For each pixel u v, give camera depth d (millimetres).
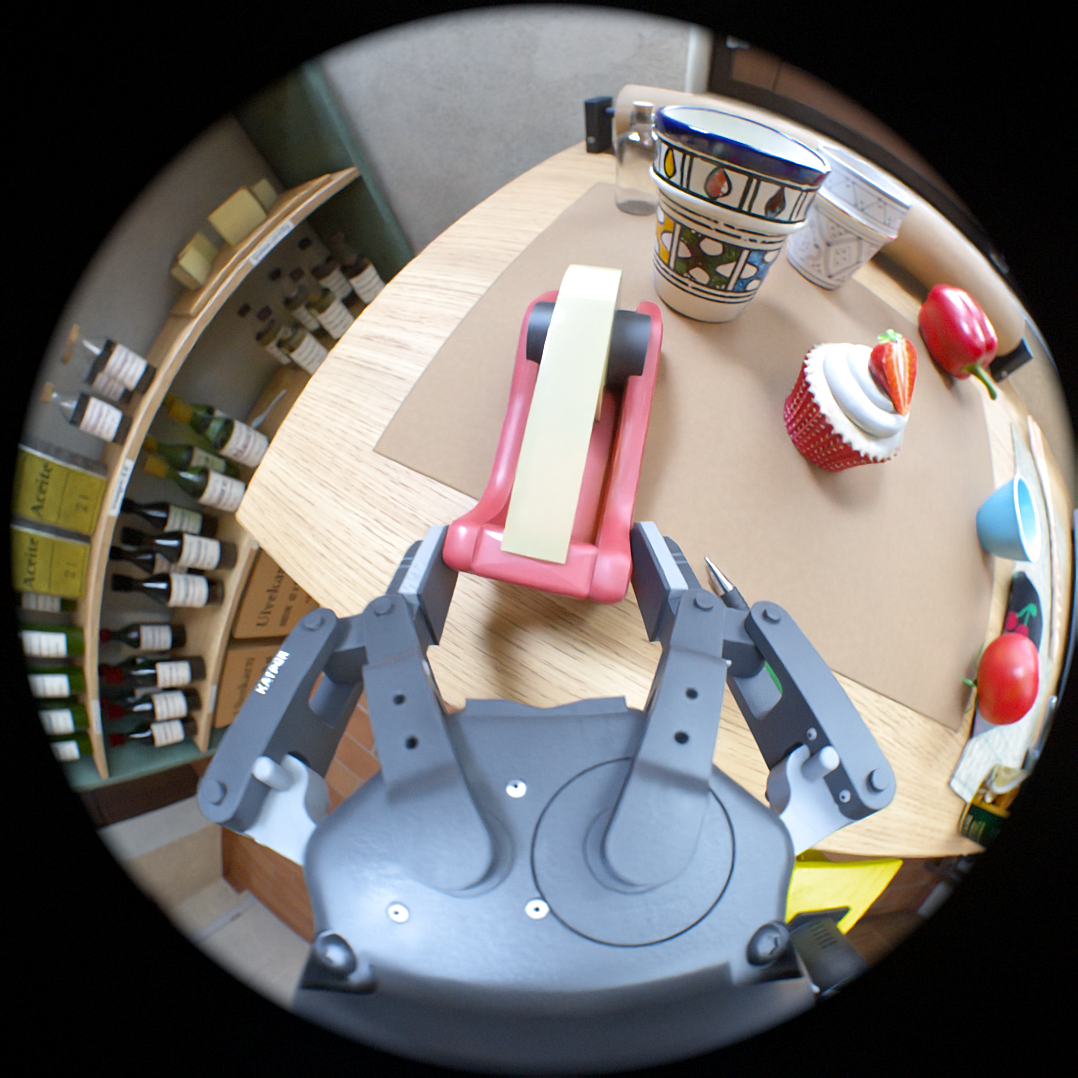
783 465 147
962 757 89
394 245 530
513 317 178
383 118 226
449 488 163
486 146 288
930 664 115
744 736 128
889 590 128
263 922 683
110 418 207
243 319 502
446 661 149
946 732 101
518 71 145
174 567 500
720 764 127
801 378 123
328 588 161
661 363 163
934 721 106
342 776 957
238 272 282
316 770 56
